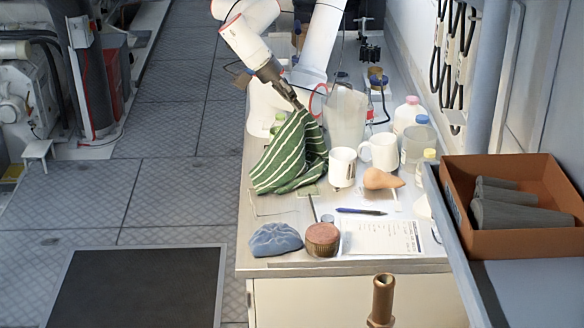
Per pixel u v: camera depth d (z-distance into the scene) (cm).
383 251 164.8
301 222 175.9
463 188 115.6
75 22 335.7
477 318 86.5
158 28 533.2
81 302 270.7
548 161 114.7
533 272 96.7
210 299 272.0
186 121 406.7
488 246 97.6
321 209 180.9
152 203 331.7
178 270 287.7
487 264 98.4
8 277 284.2
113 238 307.5
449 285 165.6
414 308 169.6
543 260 99.0
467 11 163.9
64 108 384.4
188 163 364.3
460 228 102.6
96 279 282.9
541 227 100.3
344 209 179.3
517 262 98.7
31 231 312.5
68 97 406.3
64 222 318.5
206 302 270.5
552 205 110.9
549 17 116.8
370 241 168.2
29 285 279.8
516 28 130.4
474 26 147.3
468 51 153.2
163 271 287.2
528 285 94.3
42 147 357.4
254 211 180.4
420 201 178.0
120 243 304.3
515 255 98.8
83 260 293.8
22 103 349.1
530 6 125.6
